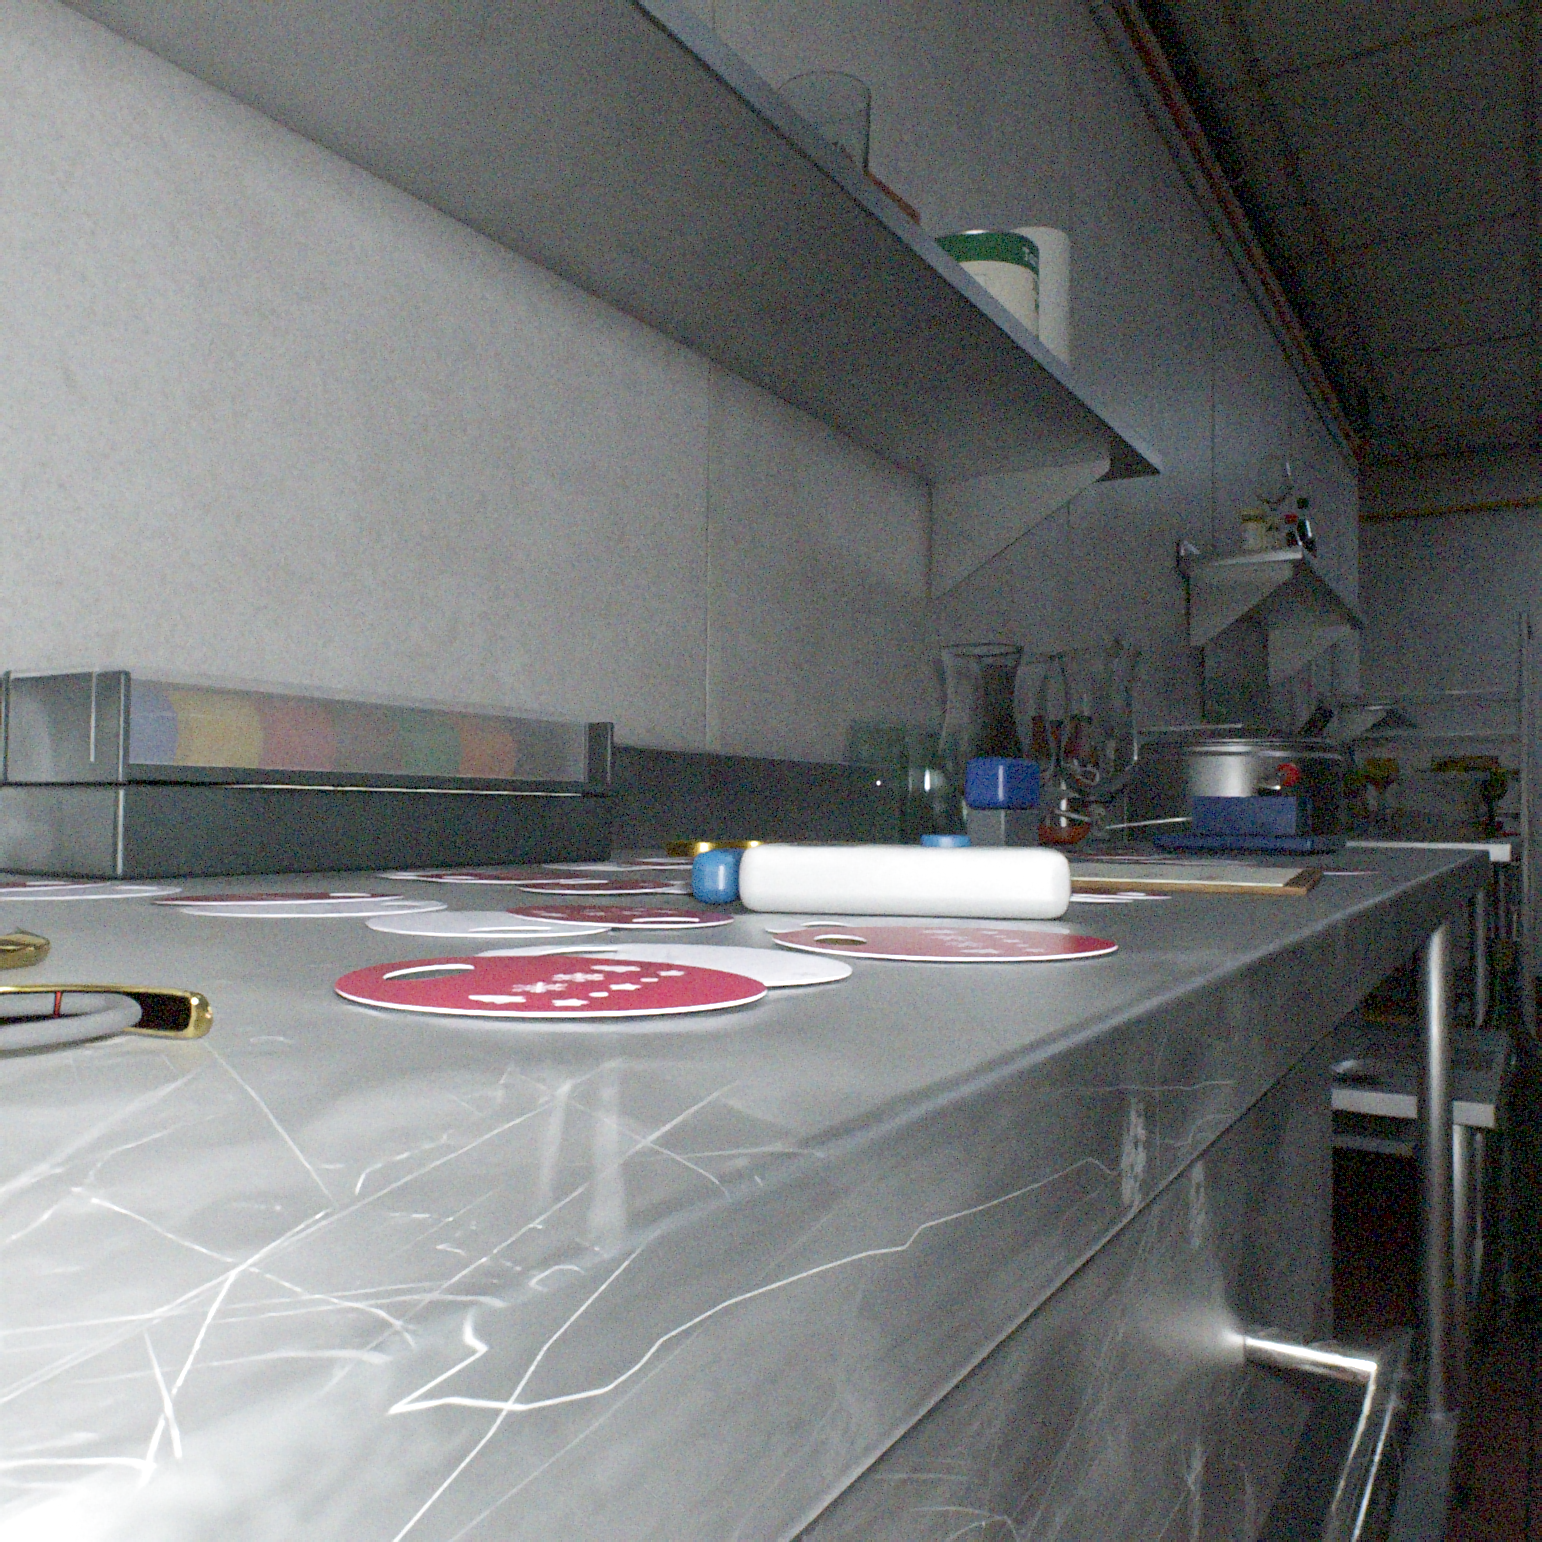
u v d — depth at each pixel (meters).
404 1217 0.112
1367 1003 3.209
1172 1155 0.259
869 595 1.720
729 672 1.425
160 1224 0.109
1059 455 1.740
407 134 0.931
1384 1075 1.898
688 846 1.022
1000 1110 0.178
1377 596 7.094
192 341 0.862
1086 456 1.744
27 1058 0.180
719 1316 0.118
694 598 1.367
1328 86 3.467
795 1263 0.130
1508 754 6.747
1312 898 0.576
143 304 0.832
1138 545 2.851
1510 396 5.981
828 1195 0.136
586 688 1.213
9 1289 0.094
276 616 0.918
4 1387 0.078
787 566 1.535
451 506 1.065
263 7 0.785
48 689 0.644
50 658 0.779
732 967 0.283
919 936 0.352
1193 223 3.313
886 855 0.445
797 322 1.279
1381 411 6.217
